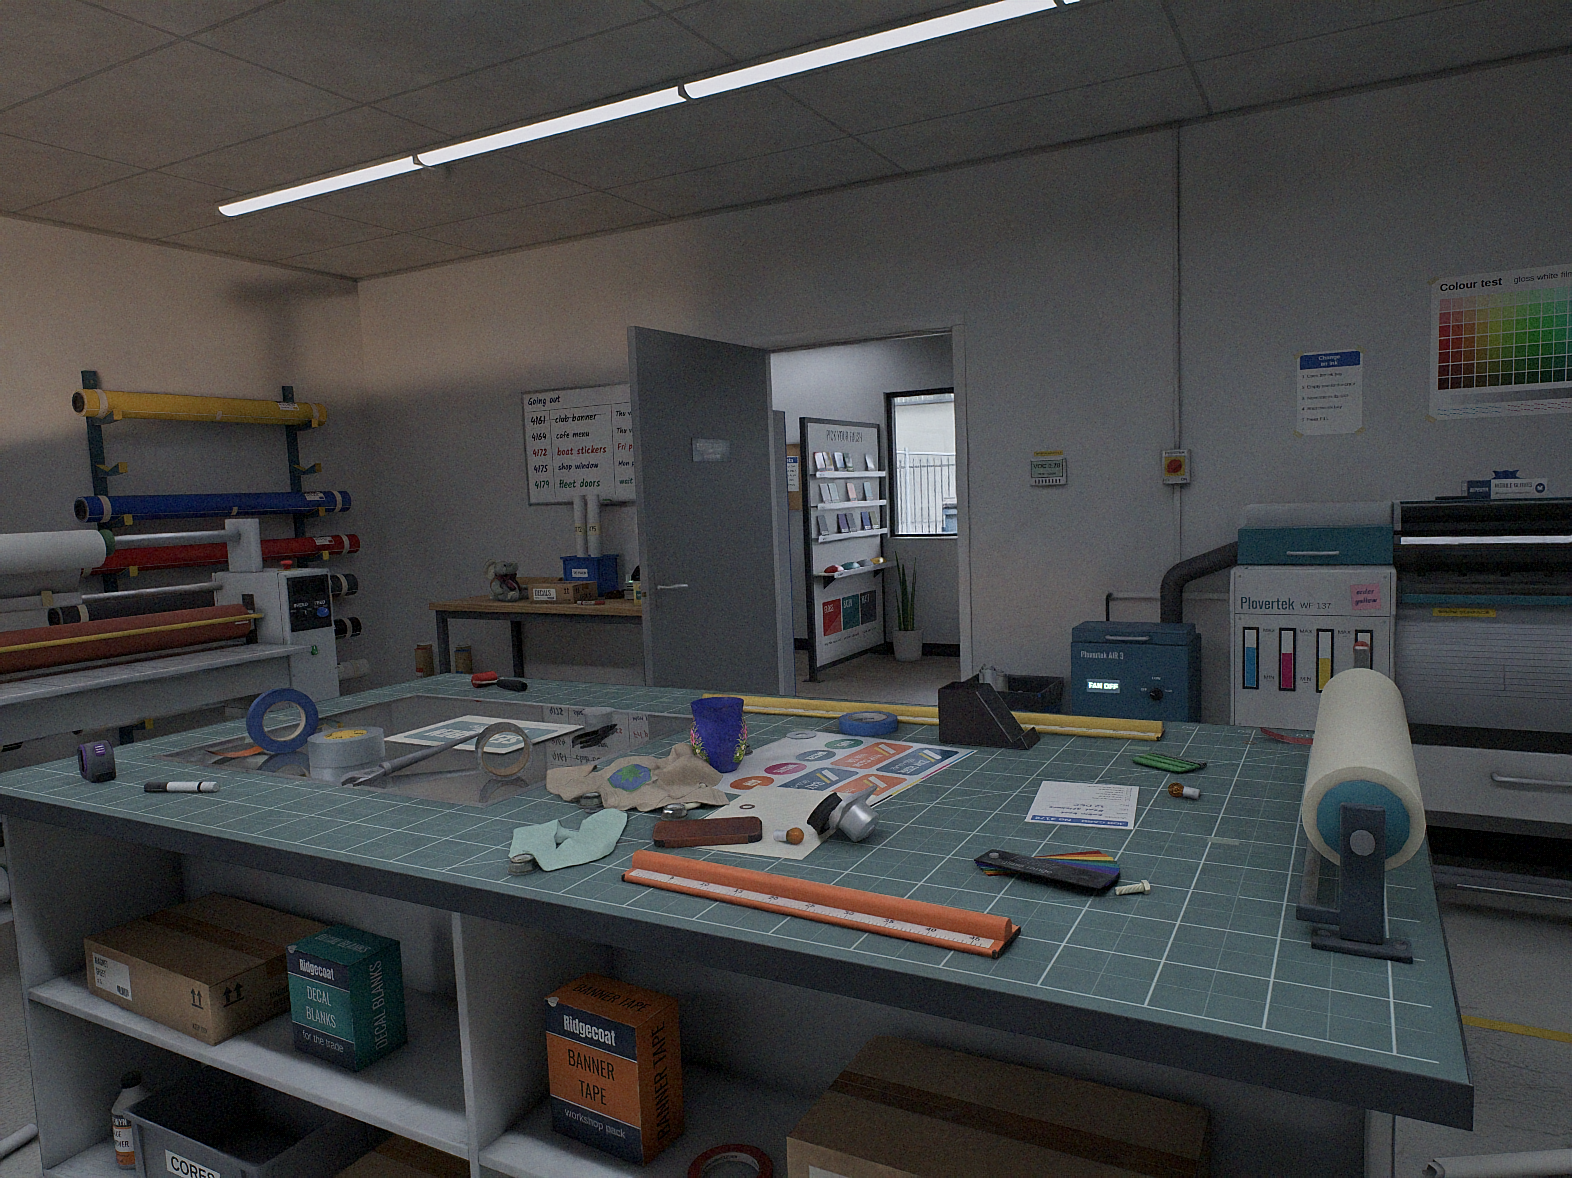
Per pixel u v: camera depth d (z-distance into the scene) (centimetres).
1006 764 179.3
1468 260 350.4
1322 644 318.8
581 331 528.1
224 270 529.6
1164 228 394.0
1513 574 343.7
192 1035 178.6
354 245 523.8
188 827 161.5
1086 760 179.8
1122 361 406.2
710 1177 136.9
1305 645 321.5
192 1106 203.8
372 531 611.0
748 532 469.1
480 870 137.6
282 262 553.7
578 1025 143.1
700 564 437.5
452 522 584.5
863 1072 135.2
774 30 298.1
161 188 420.3
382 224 486.8
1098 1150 117.5
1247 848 134.7
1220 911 115.6
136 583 493.2
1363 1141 119.4
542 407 543.7
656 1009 141.9
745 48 309.4
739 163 417.3
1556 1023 256.9
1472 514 328.0
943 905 120.2
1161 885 123.6
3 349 443.7
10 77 309.6
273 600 380.1
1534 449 347.3
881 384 843.6
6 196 422.8
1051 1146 118.5
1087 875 123.4
